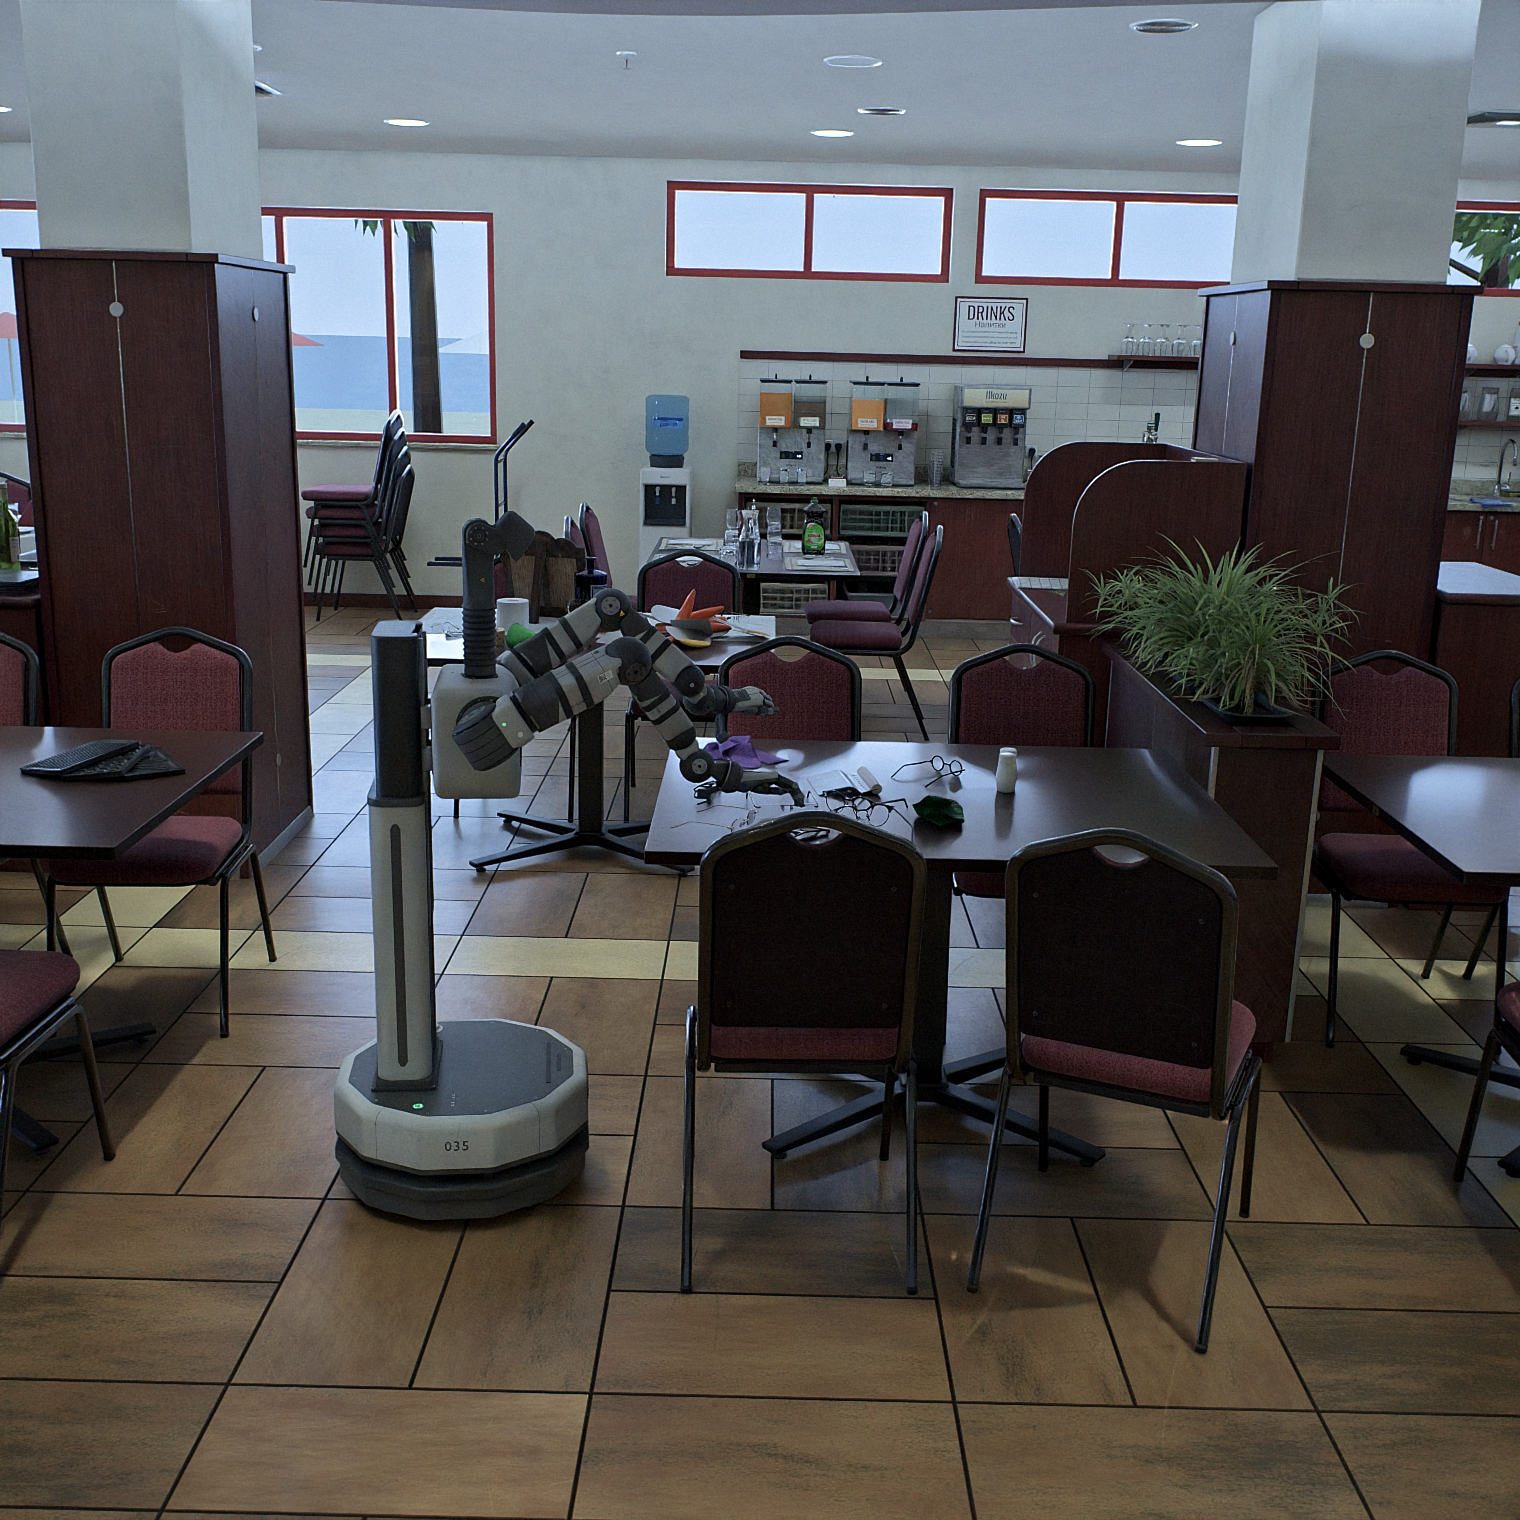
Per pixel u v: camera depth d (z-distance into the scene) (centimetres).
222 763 372.7
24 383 485.4
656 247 993.2
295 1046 402.0
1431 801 366.3
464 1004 429.9
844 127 820.6
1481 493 1025.2
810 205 993.8
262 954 460.8
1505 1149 365.1
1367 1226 331.2
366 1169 322.7
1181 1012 280.5
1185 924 272.7
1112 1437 264.8
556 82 699.5
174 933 475.1
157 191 474.2
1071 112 749.3
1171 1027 282.6
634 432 1020.9
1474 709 504.5
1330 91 465.7
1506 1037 326.9
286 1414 265.4
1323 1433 267.1
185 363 484.4
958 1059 404.2
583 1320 292.8
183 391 486.5
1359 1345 291.2
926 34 571.4
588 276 997.7
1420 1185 348.2
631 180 983.7
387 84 717.1
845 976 291.9
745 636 550.2
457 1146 314.4
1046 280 1003.9
